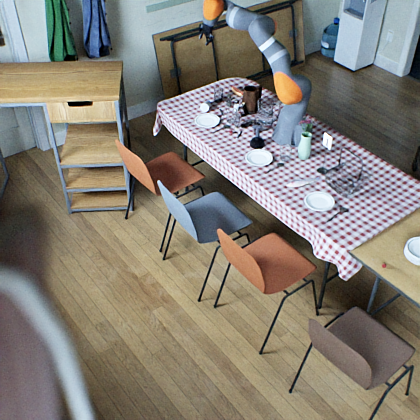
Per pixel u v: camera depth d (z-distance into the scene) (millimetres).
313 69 5984
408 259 2872
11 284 322
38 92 3544
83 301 3558
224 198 3663
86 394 3075
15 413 397
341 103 5470
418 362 3282
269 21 3368
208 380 3158
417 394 3127
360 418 3011
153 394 3085
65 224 4087
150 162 3938
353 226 3064
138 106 5137
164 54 4944
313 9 5927
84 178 4082
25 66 3796
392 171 3433
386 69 6006
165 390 3105
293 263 3242
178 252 3902
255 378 3175
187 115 3872
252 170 3412
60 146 4816
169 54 4975
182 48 5035
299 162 3498
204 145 3616
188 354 3283
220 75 5405
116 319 3459
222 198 3659
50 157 4694
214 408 3032
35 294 341
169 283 3688
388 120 5258
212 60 5283
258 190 3347
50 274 3721
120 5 4479
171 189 3723
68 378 408
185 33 4955
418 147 4539
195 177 3818
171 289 3650
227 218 3519
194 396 3082
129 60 4819
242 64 5521
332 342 2531
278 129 3613
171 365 3225
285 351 3315
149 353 3281
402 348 2819
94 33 4282
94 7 4171
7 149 4636
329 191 3291
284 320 3485
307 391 3122
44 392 412
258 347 3331
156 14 4736
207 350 3307
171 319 3469
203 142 3606
